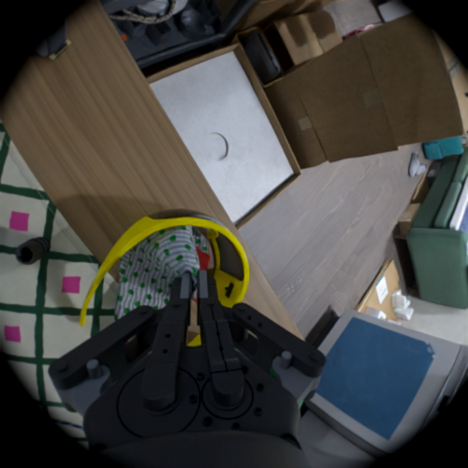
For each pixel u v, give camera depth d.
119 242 0.193
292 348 0.113
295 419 0.081
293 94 0.954
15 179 0.176
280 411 0.083
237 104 0.965
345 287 1.676
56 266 0.197
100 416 0.072
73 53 0.192
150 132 0.237
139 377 0.091
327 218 1.534
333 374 1.175
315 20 1.132
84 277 0.209
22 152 0.178
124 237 0.193
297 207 1.385
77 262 0.206
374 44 0.638
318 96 0.880
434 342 1.016
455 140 2.106
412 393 0.893
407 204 2.188
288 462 0.052
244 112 0.985
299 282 1.420
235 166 0.972
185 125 0.853
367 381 1.053
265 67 1.027
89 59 0.201
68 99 0.195
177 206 0.255
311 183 1.440
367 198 1.783
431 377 0.898
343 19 1.598
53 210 0.194
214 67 0.902
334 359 1.243
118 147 0.222
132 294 0.225
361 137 0.864
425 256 1.821
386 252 1.986
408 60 0.596
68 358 0.092
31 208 0.184
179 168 0.255
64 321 0.200
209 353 0.100
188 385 0.090
